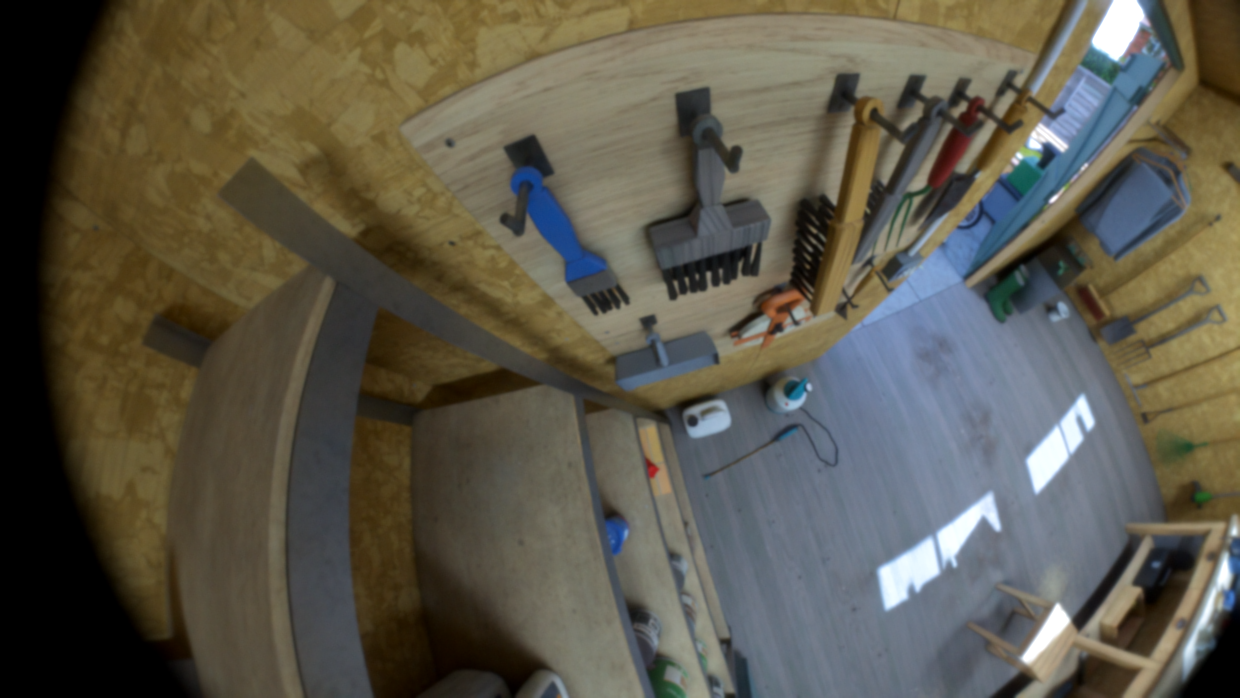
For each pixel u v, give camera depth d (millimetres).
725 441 1513
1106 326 1118
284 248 161
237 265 135
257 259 148
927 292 1805
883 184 322
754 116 222
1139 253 809
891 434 1379
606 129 201
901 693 539
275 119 88
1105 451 828
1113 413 925
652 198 274
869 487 1253
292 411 73
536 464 399
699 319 562
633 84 176
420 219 217
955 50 177
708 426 1334
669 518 936
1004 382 1355
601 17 141
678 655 434
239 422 63
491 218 234
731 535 1239
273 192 76
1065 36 134
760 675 782
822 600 973
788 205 337
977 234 2009
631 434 770
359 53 96
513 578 299
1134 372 866
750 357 1052
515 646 235
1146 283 770
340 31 80
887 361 1607
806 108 223
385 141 149
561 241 239
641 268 368
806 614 946
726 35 159
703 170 217
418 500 360
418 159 173
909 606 838
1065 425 1060
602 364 680
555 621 264
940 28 159
